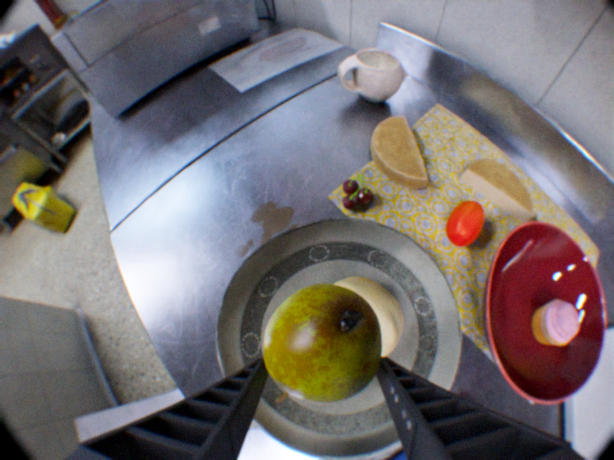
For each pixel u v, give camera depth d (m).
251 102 0.454
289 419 0.192
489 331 0.191
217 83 0.501
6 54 0.804
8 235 1.442
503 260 0.258
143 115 0.483
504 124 0.366
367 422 0.189
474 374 0.230
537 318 0.221
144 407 0.368
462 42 0.347
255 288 0.252
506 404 0.204
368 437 0.175
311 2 0.543
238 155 0.393
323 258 0.271
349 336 0.080
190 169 0.389
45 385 0.590
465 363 0.238
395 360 0.228
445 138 0.383
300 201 0.348
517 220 0.308
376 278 0.264
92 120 0.520
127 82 0.439
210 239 0.331
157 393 0.929
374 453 0.156
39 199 1.146
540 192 0.327
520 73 0.296
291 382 0.081
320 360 0.076
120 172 0.406
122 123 0.483
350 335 0.080
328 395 0.078
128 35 0.360
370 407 0.201
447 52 0.363
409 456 0.050
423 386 0.075
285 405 0.203
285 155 0.386
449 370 0.188
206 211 0.351
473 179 0.322
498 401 0.208
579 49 0.187
